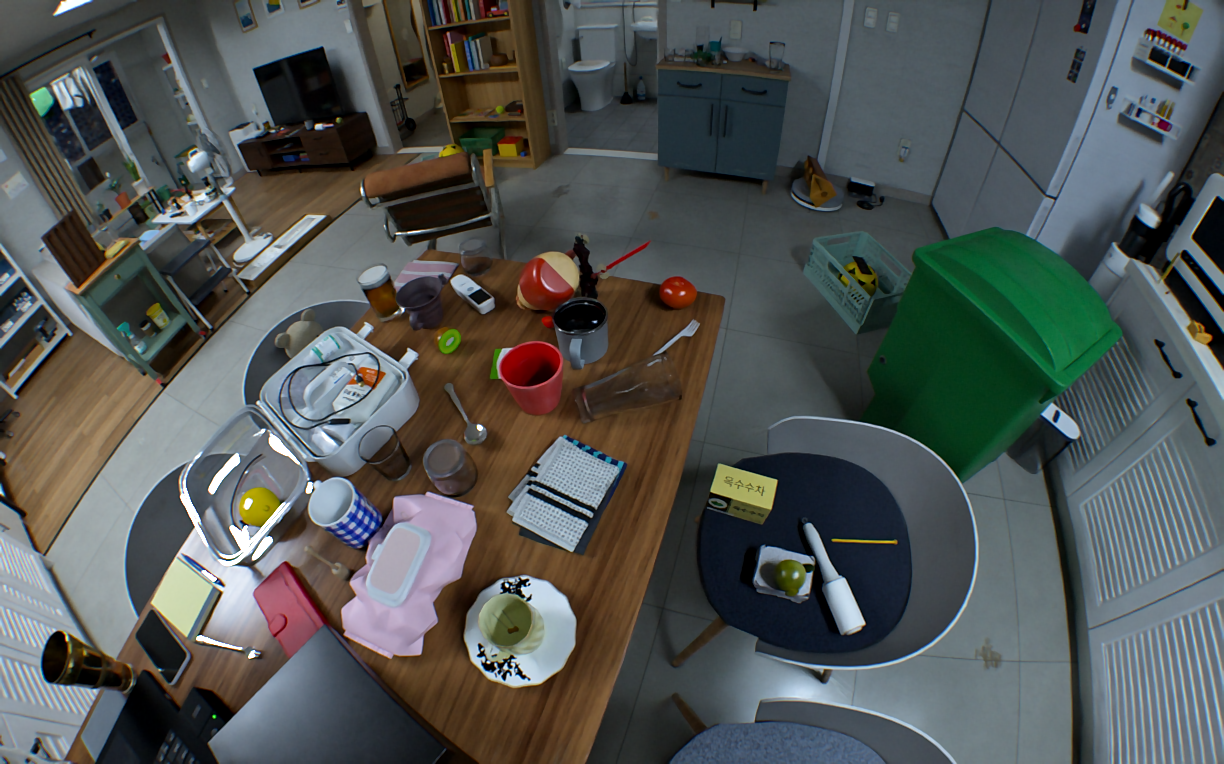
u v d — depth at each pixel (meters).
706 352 0.874
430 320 0.953
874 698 0.946
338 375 0.835
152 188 3.055
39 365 2.265
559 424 0.783
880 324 1.873
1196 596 0.480
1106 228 1.271
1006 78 1.569
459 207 1.942
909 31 1.954
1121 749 0.496
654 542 0.630
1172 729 0.390
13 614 0.651
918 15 1.864
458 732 0.458
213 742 0.319
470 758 0.428
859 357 1.790
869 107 2.388
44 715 0.456
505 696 0.492
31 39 1.453
